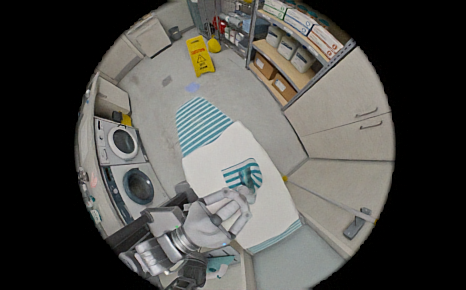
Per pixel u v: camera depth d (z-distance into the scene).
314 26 0.295
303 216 0.464
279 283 0.198
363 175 0.376
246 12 0.806
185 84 1.400
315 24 0.290
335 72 0.380
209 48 1.346
